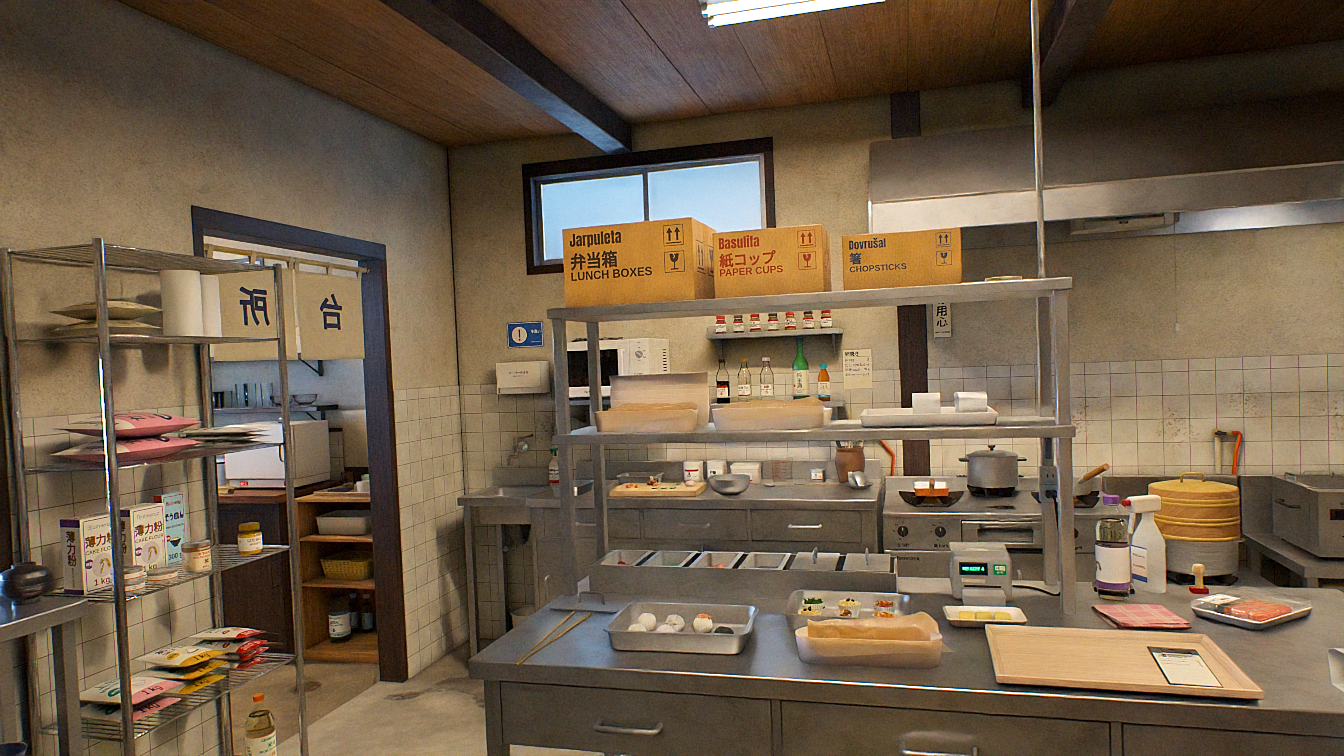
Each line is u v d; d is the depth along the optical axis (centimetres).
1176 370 361.6
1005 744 145.7
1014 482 359.2
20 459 224.9
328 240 353.1
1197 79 355.4
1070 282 180.4
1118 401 368.1
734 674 157.8
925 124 384.9
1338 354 345.7
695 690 159.3
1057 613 185.8
